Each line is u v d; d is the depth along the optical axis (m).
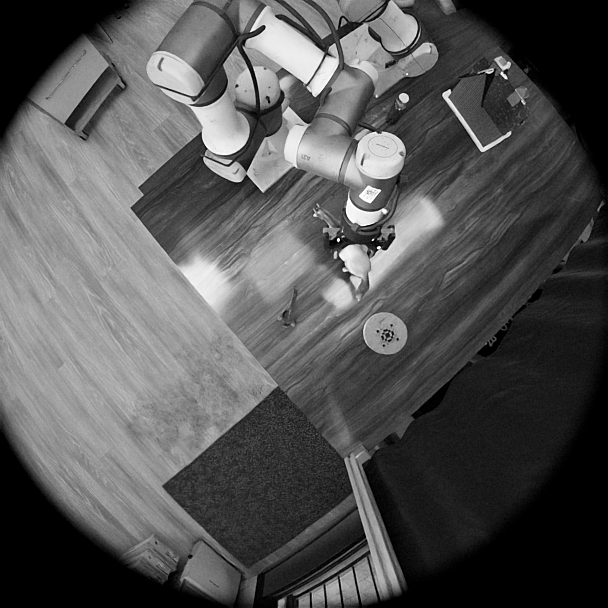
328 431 0.712
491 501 0.383
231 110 0.433
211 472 1.473
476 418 0.560
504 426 0.480
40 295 1.526
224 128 0.452
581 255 0.666
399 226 0.727
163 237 0.734
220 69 0.346
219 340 1.505
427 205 0.728
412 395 0.712
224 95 0.384
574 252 0.698
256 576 1.447
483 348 1.141
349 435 0.711
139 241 1.528
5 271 1.535
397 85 0.740
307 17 1.562
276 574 1.370
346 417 0.713
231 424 1.489
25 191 1.550
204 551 1.399
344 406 0.714
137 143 1.547
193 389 1.498
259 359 0.720
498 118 0.622
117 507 1.479
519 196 0.725
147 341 1.509
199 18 0.294
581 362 0.449
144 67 1.564
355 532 1.297
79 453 1.493
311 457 1.472
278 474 1.471
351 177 0.378
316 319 0.722
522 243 0.721
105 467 1.488
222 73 0.355
